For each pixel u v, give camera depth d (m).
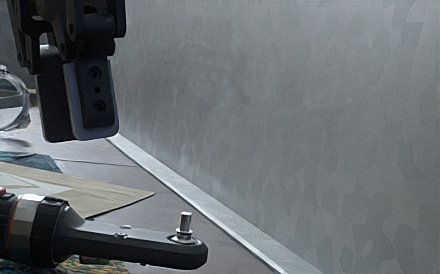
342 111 0.437
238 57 0.610
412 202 0.362
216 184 0.628
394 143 0.382
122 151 0.855
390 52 0.395
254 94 0.569
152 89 0.868
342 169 0.430
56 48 0.397
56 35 0.332
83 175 0.664
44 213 0.358
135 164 0.777
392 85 0.389
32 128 0.955
